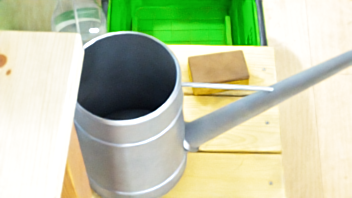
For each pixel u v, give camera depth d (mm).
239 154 931
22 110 494
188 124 872
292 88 781
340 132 1491
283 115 1518
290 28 1671
